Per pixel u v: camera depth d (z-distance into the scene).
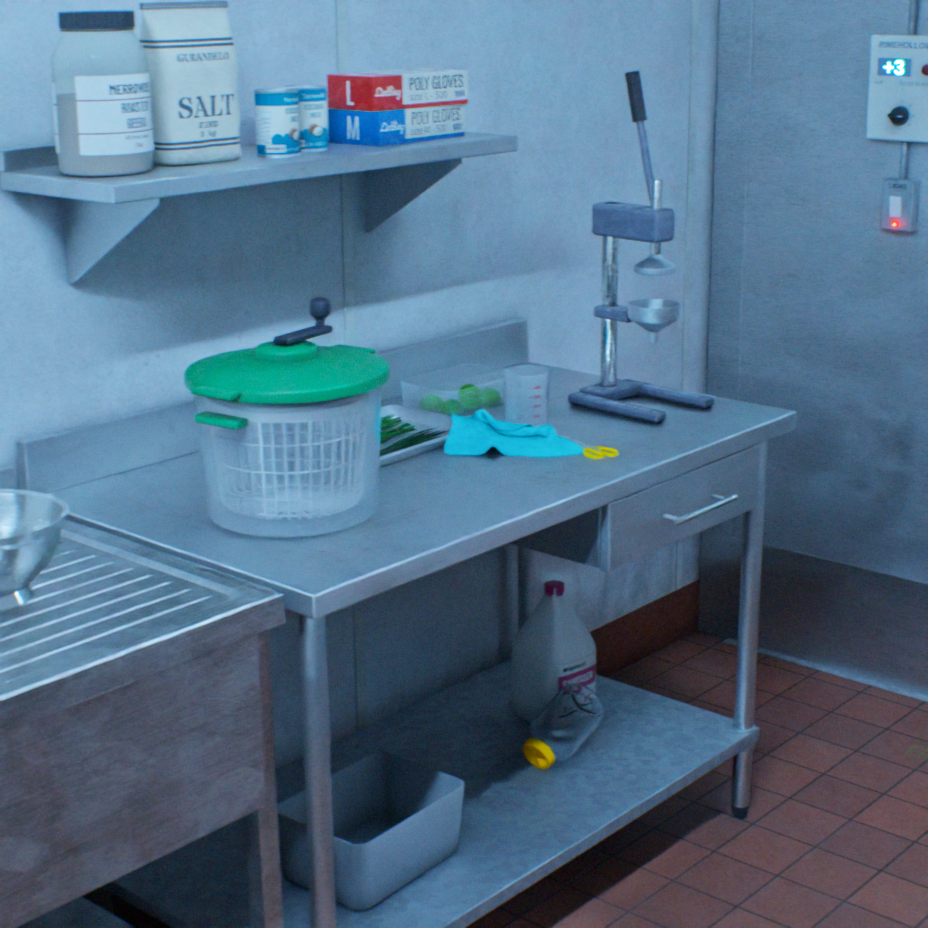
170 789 2.273
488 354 3.646
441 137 3.096
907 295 3.947
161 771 2.254
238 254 3.079
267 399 2.491
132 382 2.946
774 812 3.590
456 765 3.363
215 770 2.332
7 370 2.743
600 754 3.404
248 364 2.589
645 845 3.459
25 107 2.676
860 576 4.204
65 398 2.843
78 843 2.165
